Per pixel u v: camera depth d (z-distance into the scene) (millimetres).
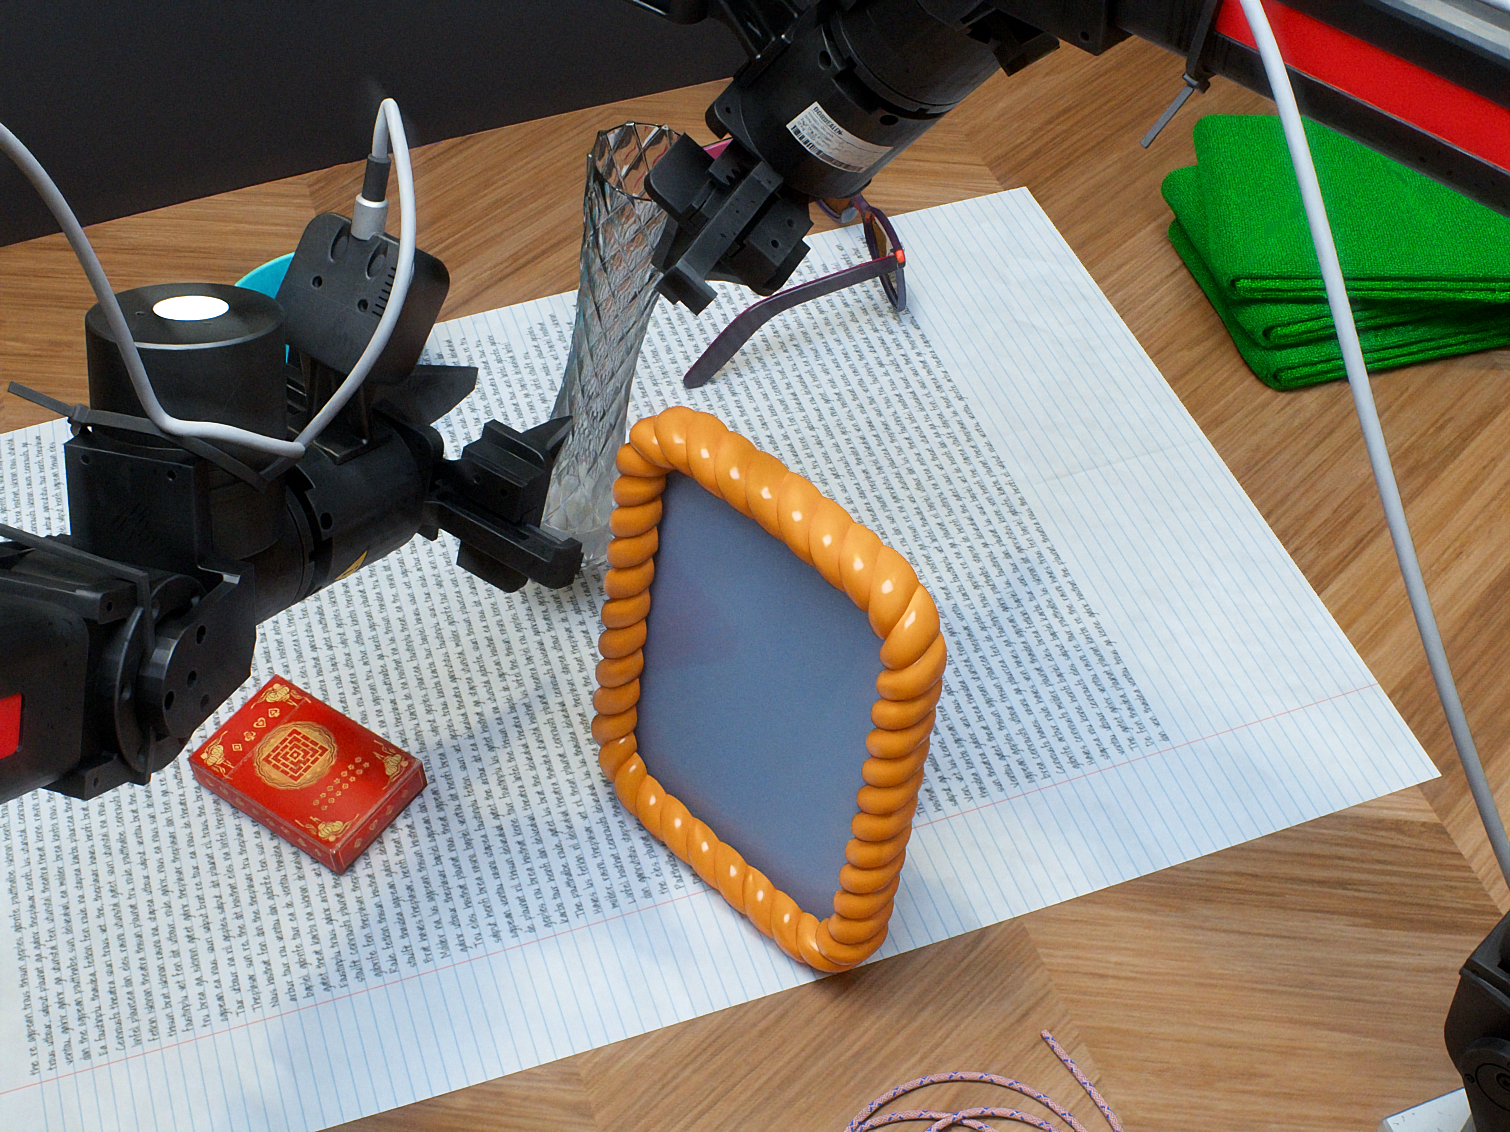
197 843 856
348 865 845
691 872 843
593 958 815
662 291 650
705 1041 789
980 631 929
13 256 1137
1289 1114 761
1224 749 881
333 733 873
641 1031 792
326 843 833
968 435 1017
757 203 663
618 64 1202
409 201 595
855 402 1035
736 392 1042
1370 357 1033
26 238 1145
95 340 580
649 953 816
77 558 550
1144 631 927
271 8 1093
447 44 1151
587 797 870
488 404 1039
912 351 1061
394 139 606
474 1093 775
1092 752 881
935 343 1065
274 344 595
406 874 844
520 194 1161
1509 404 1028
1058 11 539
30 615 514
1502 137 459
